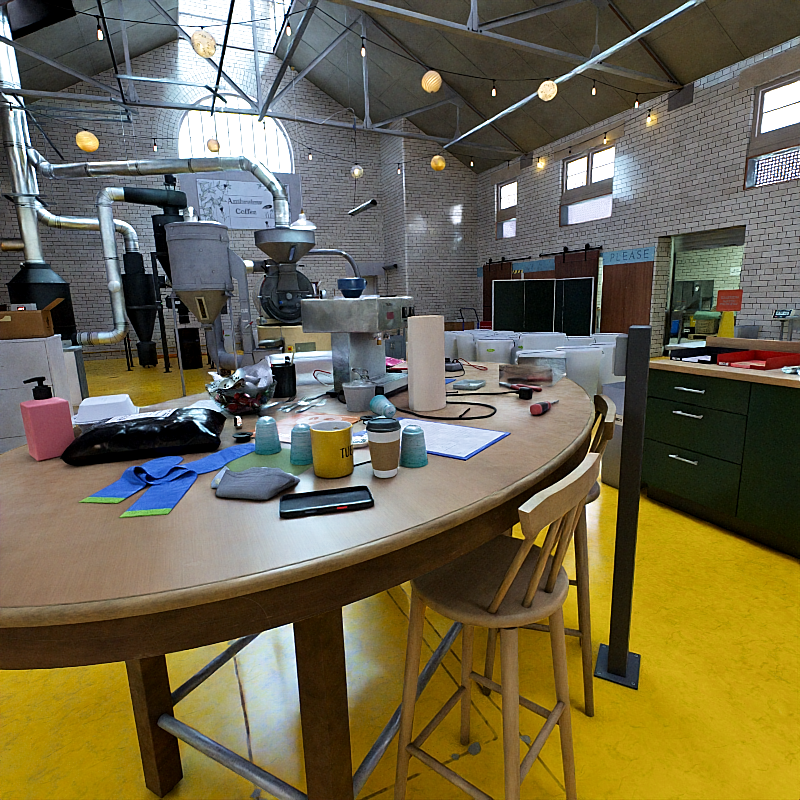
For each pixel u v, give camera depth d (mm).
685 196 8673
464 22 9248
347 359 1624
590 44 8511
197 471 984
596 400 1672
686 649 1840
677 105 8615
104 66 11392
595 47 7647
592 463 994
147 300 10256
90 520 779
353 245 14763
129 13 10023
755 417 2467
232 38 12543
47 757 1482
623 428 1547
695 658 1794
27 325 4077
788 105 7215
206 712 1626
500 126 11713
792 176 7388
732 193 7953
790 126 7219
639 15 7638
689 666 1757
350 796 1036
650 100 9076
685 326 14077
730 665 1756
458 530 779
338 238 14541
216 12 12304
